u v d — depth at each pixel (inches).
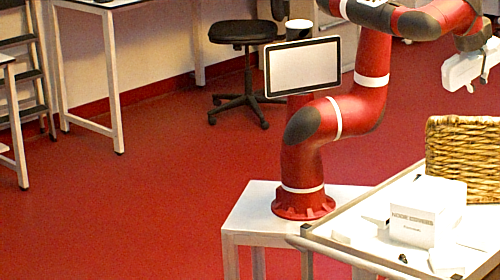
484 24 88.53
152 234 162.33
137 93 236.05
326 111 102.49
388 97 238.44
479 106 230.52
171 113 227.60
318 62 104.82
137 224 166.28
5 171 190.74
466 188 91.78
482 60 91.00
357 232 88.35
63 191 180.69
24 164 178.89
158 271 149.03
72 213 170.64
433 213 85.43
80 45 218.44
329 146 204.59
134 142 207.83
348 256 82.59
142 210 172.21
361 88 104.33
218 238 160.92
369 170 190.86
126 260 152.63
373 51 102.03
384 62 102.97
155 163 195.38
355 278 104.39
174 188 182.39
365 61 102.76
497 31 298.03
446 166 95.45
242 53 265.28
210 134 212.71
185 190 181.42
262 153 200.80
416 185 91.40
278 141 207.94
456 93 241.14
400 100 235.92
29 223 166.13
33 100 210.36
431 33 83.74
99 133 213.75
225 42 211.31
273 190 115.67
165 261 152.45
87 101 223.48
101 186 183.27
